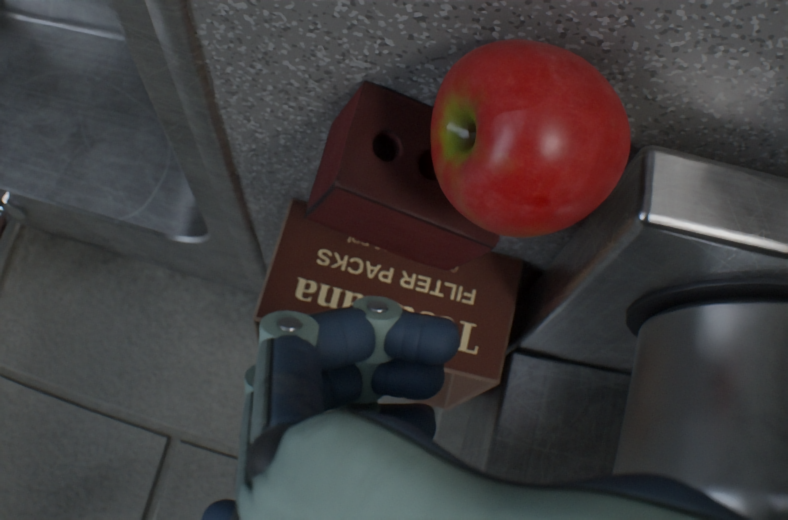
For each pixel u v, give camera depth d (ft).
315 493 0.356
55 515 2.027
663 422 0.957
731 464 0.843
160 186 2.100
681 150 0.992
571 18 0.826
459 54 0.949
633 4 0.774
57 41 2.310
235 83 1.176
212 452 2.131
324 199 1.038
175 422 2.173
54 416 2.175
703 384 0.933
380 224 1.060
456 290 1.458
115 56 2.279
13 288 2.373
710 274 0.969
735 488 0.823
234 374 2.245
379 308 0.559
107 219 2.070
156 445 2.139
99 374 2.242
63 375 2.238
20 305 2.345
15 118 2.203
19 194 2.112
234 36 1.056
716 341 0.952
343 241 1.492
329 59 1.043
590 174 0.757
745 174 0.913
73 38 2.312
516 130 0.747
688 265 0.962
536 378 1.534
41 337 2.295
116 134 2.170
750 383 0.888
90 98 2.222
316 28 0.985
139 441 2.144
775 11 0.708
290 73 1.104
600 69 0.891
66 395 2.220
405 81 1.039
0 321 2.318
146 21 1.068
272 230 1.754
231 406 2.198
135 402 2.201
